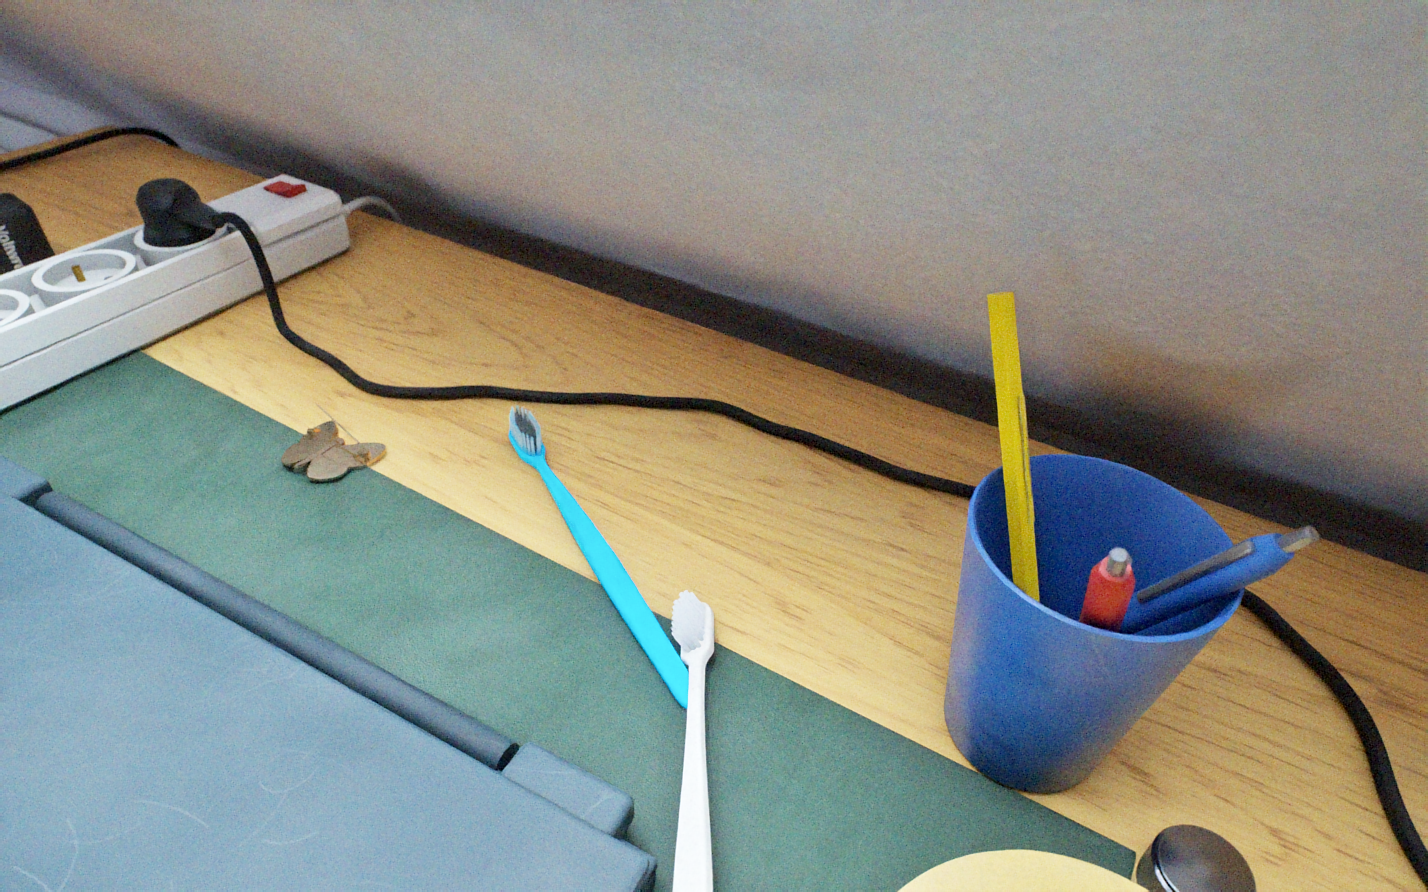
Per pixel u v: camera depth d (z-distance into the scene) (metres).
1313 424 0.358
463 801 0.256
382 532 0.374
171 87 0.663
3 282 0.455
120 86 0.746
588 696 0.313
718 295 0.570
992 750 0.279
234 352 0.480
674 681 0.313
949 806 0.283
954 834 0.276
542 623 0.338
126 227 0.596
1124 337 0.354
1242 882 0.252
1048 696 0.247
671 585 0.356
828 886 0.262
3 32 0.738
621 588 0.344
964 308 0.400
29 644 0.295
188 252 0.481
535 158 0.454
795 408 0.453
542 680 0.317
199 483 0.394
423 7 0.333
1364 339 0.275
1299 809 0.287
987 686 0.264
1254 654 0.336
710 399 0.448
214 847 0.243
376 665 0.301
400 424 0.434
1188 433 0.436
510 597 0.348
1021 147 0.253
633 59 0.302
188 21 0.480
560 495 0.386
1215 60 0.188
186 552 0.361
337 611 0.339
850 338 0.534
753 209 0.393
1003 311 0.249
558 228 0.577
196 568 0.332
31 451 0.409
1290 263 0.251
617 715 0.307
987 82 0.230
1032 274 0.333
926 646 0.336
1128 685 0.235
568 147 0.417
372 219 0.615
